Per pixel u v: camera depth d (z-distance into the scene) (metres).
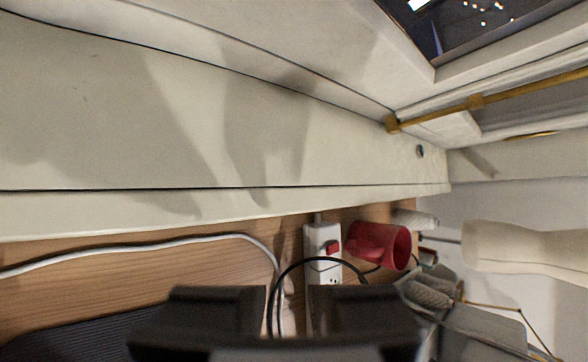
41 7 0.096
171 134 0.161
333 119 0.291
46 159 0.109
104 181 0.130
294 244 0.281
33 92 0.104
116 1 0.104
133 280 0.164
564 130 0.399
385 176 0.377
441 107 0.279
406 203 0.518
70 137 0.118
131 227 0.140
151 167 0.151
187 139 0.169
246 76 0.207
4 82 0.095
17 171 0.099
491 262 0.688
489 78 0.202
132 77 0.143
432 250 0.674
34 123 0.105
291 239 0.278
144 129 0.148
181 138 0.166
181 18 0.129
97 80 0.128
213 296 0.056
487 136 0.497
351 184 0.308
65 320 0.129
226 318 0.050
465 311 0.373
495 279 0.948
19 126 0.100
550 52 0.149
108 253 0.155
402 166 0.428
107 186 0.131
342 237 0.346
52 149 0.111
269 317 0.243
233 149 0.195
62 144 0.115
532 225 0.820
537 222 0.802
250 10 0.127
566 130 0.396
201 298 0.056
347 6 0.126
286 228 0.274
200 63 0.178
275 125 0.227
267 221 0.256
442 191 0.618
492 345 0.262
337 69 0.203
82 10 0.104
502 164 0.529
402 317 0.050
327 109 0.284
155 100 0.154
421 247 0.708
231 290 0.060
